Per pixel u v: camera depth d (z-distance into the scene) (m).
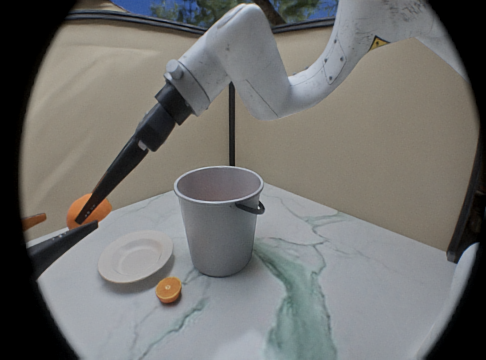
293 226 0.884
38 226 0.700
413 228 0.793
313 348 0.440
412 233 0.799
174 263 0.669
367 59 0.782
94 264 0.631
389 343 0.435
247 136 1.329
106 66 0.787
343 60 0.227
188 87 0.282
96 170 0.850
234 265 0.619
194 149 1.221
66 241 0.196
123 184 0.956
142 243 0.712
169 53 0.978
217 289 0.586
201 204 0.513
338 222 0.920
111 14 0.727
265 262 0.690
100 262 0.584
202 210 0.530
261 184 0.622
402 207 0.810
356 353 0.423
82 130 0.775
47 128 0.672
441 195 0.701
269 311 0.528
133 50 0.851
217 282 0.609
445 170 0.677
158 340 0.442
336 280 0.623
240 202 0.530
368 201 0.905
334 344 0.446
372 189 0.882
